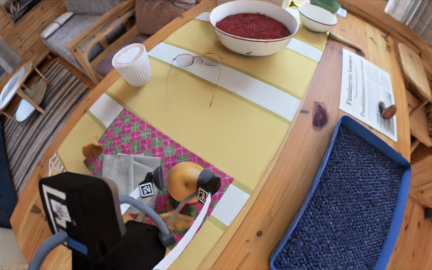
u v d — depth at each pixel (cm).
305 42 49.0
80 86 155.6
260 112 38.0
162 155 34.8
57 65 188.9
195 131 37.1
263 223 28.2
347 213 25.1
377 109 36.1
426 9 26.8
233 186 31.5
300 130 35.6
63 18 152.4
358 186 27.1
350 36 51.8
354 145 31.0
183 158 34.2
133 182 31.0
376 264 19.2
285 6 56.3
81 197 6.6
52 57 208.2
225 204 30.2
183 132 37.2
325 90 40.0
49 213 7.2
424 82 36.1
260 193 30.7
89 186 7.5
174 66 46.8
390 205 23.8
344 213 25.7
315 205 27.3
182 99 41.2
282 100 39.1
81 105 44.4
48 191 7.0
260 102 39.2
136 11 99.9
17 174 113.3
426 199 64.2
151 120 39.3
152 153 35.1
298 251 23.9
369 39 51.6
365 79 41.0
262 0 47.8
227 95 40.7
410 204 77.3
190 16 60.5
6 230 66.5
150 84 44.5
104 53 126.7
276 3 46.5
